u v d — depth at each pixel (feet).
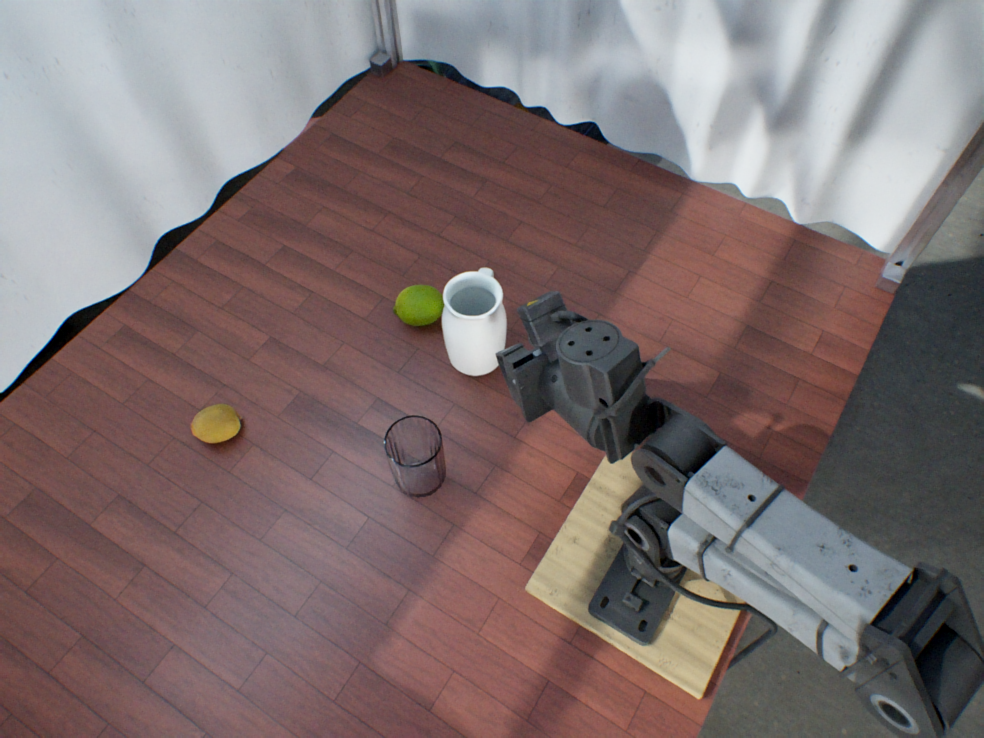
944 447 6.319
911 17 2.878
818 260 3.670
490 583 2.851
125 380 3.319
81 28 2.874
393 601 2.816
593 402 2.258
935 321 6.987
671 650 2.686
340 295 3.562
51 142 2.941
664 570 2.646
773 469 3.095
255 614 2.793
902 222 3.527
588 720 2.605
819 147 3.475
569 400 2.431
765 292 3.569
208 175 3.792
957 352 6.810
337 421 3.212
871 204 3.586
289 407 3.247
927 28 2.908
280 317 3.496
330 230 3.774
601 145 4.091
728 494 2.070
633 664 2.700
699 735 5.184
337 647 2.731
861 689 1.965
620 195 3.898
